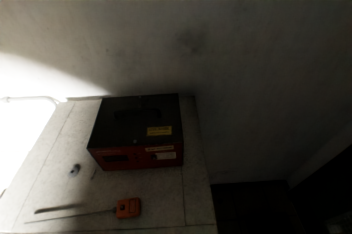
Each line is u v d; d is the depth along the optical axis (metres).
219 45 0.680
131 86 0.807
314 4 0.584
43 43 0.637
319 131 1.160
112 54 0.685
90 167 0.567
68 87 0.792
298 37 0.669
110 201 0.494
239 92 0.867
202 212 0.472
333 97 0.925
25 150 1.160
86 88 0.802
